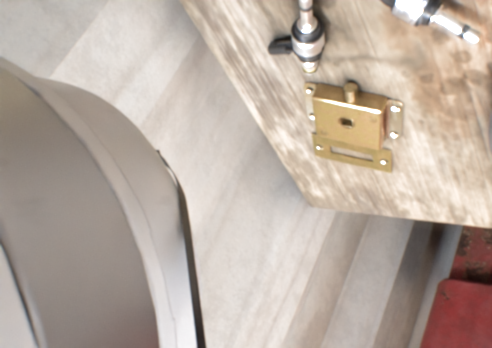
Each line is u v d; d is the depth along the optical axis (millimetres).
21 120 56
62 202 53
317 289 683
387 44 352
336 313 722
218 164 521
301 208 577
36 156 53
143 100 399
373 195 498
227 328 503
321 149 472
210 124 508
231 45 415
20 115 56
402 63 360
